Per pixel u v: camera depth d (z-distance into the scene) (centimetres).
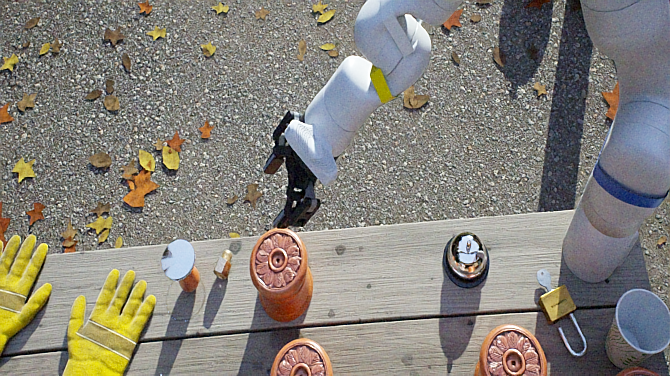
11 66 246.3
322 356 103.9
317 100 93.7
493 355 102.2
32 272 122.9
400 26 81.0
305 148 91.2
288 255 111.1
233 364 114.9
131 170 226.3
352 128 92.5
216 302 119.5
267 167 108.4
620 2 75.6
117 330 117.1
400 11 80.0
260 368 114.2
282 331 116.4
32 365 117.7
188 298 120.2
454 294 116.8
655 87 89.4
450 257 116.4
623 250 107.9
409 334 114.6
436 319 115.3
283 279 109.5
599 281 115.8
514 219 121.5
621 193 94.4
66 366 115.5
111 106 237.0
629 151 89.0
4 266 123.7
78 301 119.9
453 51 235.4
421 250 120.4
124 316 118.2
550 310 112.7
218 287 120.5
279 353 104.9
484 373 101.5
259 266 110.7
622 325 111.2
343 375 112.7
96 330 117.4
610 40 79.4
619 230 101.7
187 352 116.3
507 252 119.1
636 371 100.0
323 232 123.2
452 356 112.6
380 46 83.3
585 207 104.9
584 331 112.8
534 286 116.4
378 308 116.8
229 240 124.0
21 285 121.8
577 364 110.8
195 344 116.8
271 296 109.0
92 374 114.1
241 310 118.5
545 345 112.3
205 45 244.6
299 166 100.6
